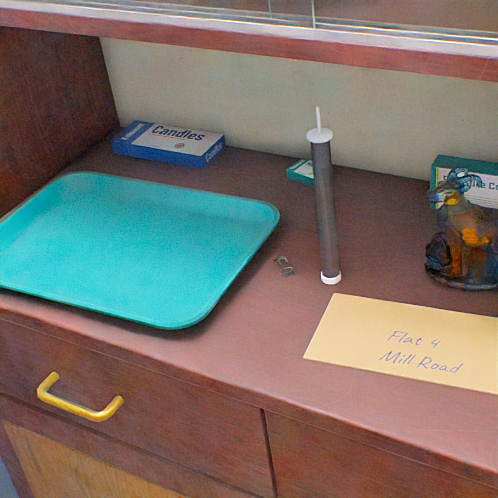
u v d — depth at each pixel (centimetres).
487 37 65.1
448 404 76.7
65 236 107.1
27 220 110.2
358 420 76.5
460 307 87.2
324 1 77.0
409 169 107.9
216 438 90.9
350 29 69.4
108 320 92.7
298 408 79.2
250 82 113.0
